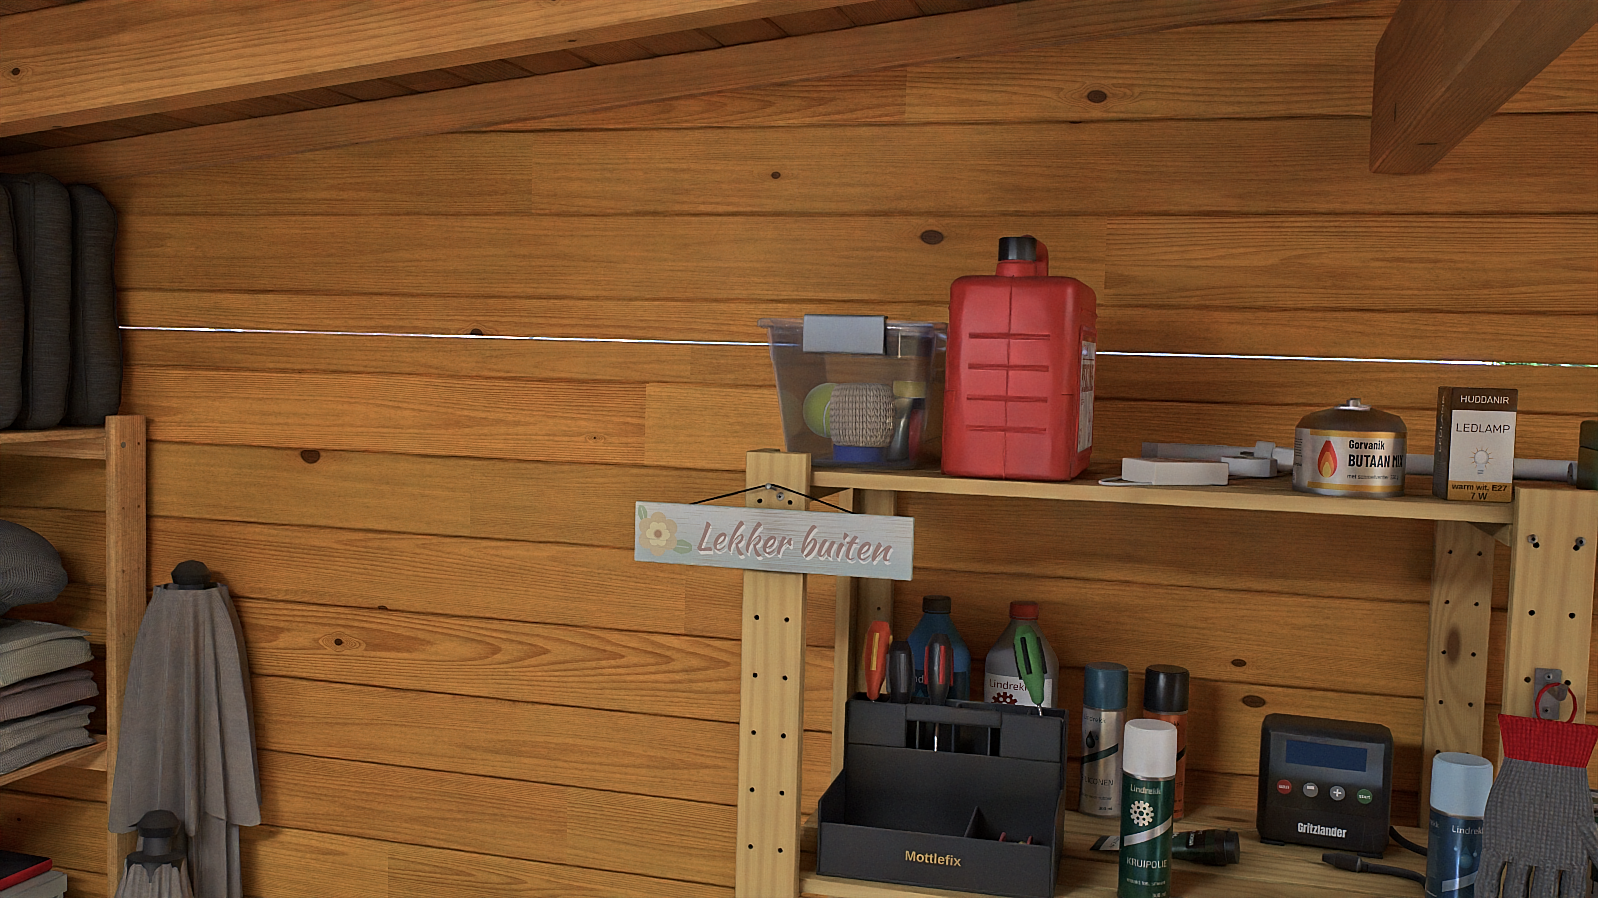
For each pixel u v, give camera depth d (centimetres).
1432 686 178.5
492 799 220.1
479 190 214.8
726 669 208.4
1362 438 140.4
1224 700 189.4
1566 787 128.3
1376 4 179.4
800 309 202.2
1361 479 140.6
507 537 216.9
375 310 220.8
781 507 152.3
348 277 221.8
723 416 206.3
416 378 219.6
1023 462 147.7
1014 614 184.8
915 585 199.9
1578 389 175.7
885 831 155.2
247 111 217.1
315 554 226.3
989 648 197.6
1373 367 182.0
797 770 153.6
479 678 219.6
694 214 206.8
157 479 233.7
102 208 219.5
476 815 221.1
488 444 216.8
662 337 208.2
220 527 230.9
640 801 213.3
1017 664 171.3
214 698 217.1
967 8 190.3
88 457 224.2
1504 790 129.8
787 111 201.1
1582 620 131.7
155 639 215.7
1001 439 148.2
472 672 219.8
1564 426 176.4
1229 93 184.8
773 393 204.0
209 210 228.0
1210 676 189.7
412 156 217.6
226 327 228.5
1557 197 175.1
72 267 218.4
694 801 211.7
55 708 220.5
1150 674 179.7
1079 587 193.7
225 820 219.7
